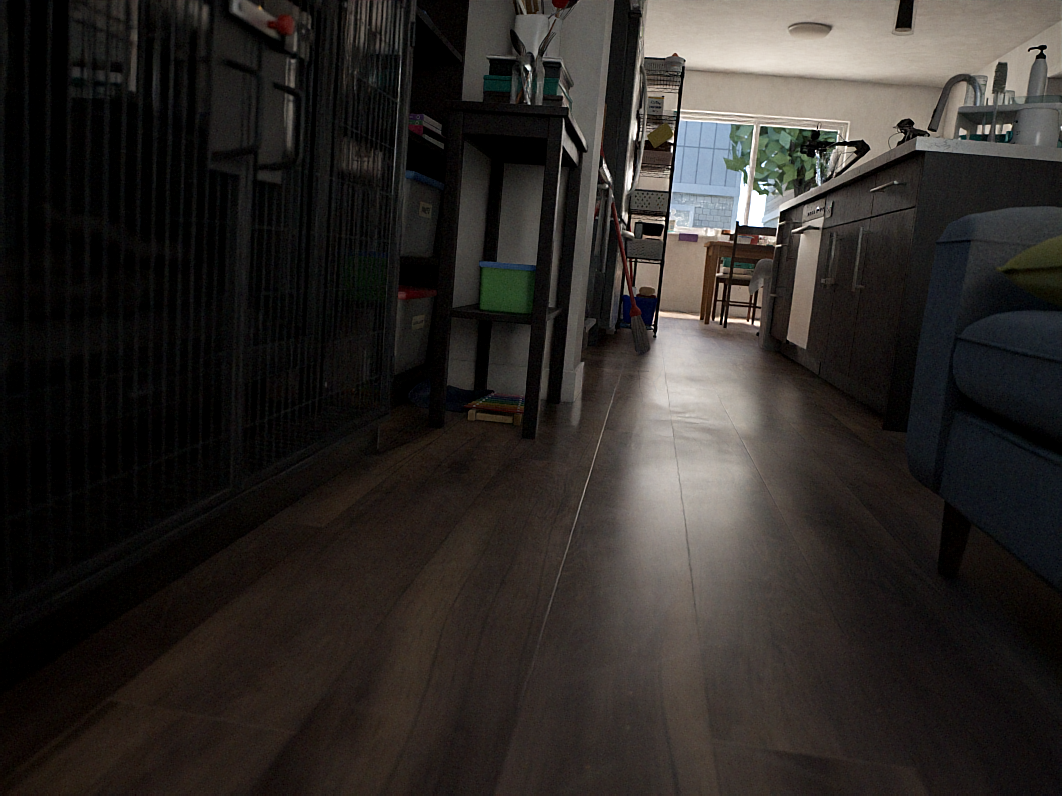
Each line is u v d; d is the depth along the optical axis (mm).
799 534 1480
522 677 888
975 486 1110
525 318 2057
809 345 4020
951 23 6915
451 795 681
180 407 1022
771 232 7123
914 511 1701
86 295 646
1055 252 1015
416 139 2171
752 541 1418
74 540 845
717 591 1179
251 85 858
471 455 1859
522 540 1325
